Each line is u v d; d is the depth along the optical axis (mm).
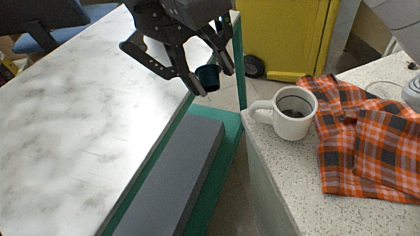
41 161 397
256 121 337
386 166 286
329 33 1217
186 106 527
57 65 574
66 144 420
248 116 344
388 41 1465
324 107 354
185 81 264
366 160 288
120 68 568
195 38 663
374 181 274
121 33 678
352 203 259
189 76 262
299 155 300
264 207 453
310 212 252
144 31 224
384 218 249
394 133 299
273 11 1235
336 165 274
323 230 240
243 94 1069
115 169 388
